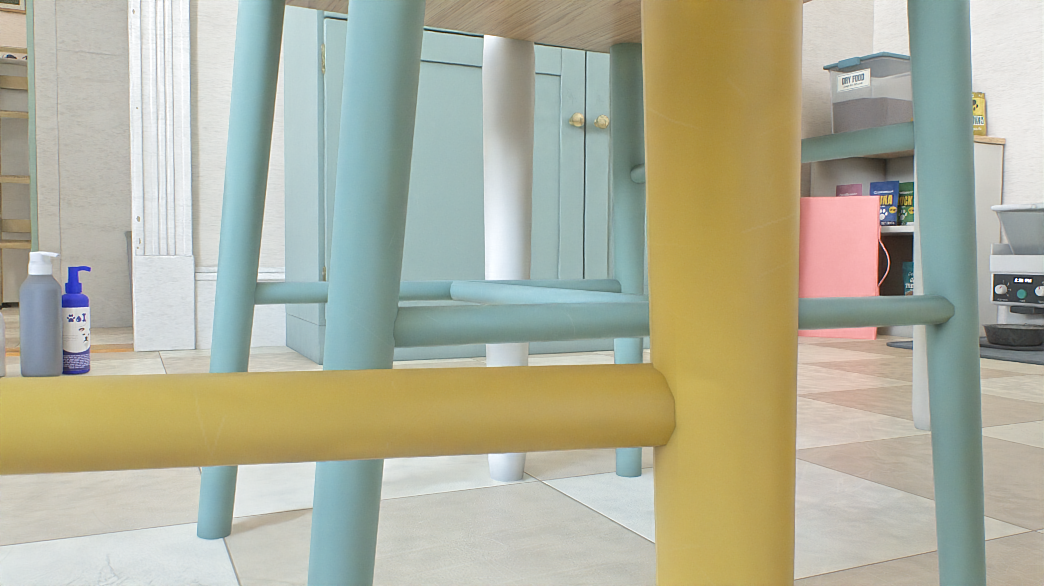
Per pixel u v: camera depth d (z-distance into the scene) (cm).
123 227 251.2
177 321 192.2
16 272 335.0
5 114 321.0
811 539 66.4
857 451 96.6
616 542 65.4
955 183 50.8
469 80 177.8
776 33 16.0
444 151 176.2
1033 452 96.7
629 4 67.5
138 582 56.9
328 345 35.0
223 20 195.9
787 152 16.4
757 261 16.3
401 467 88.1
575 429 16.7
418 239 174.6
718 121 16.0
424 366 167.7
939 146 51.0
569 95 187.2
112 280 250.3
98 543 64.5
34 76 240.6
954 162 50.7
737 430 16.7
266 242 202.3
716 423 16.7
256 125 64.5
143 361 172.6
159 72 188.9
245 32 64.1
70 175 244.7
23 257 335.8
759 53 15.8
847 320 47.4
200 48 194.1
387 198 34.8
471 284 70.7
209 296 195.8
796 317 17.3
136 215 188.0
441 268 177.1
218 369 65.0
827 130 276.1
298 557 61.8
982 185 236.2
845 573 59.3
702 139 16.2
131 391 15.2
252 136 64.5
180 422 15.1
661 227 17.0
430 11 69.8
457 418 16.2
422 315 36.4
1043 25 230.7
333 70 164.9
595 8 68.6
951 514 52.0
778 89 16.1
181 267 192.0
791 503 17.6
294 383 15.9
